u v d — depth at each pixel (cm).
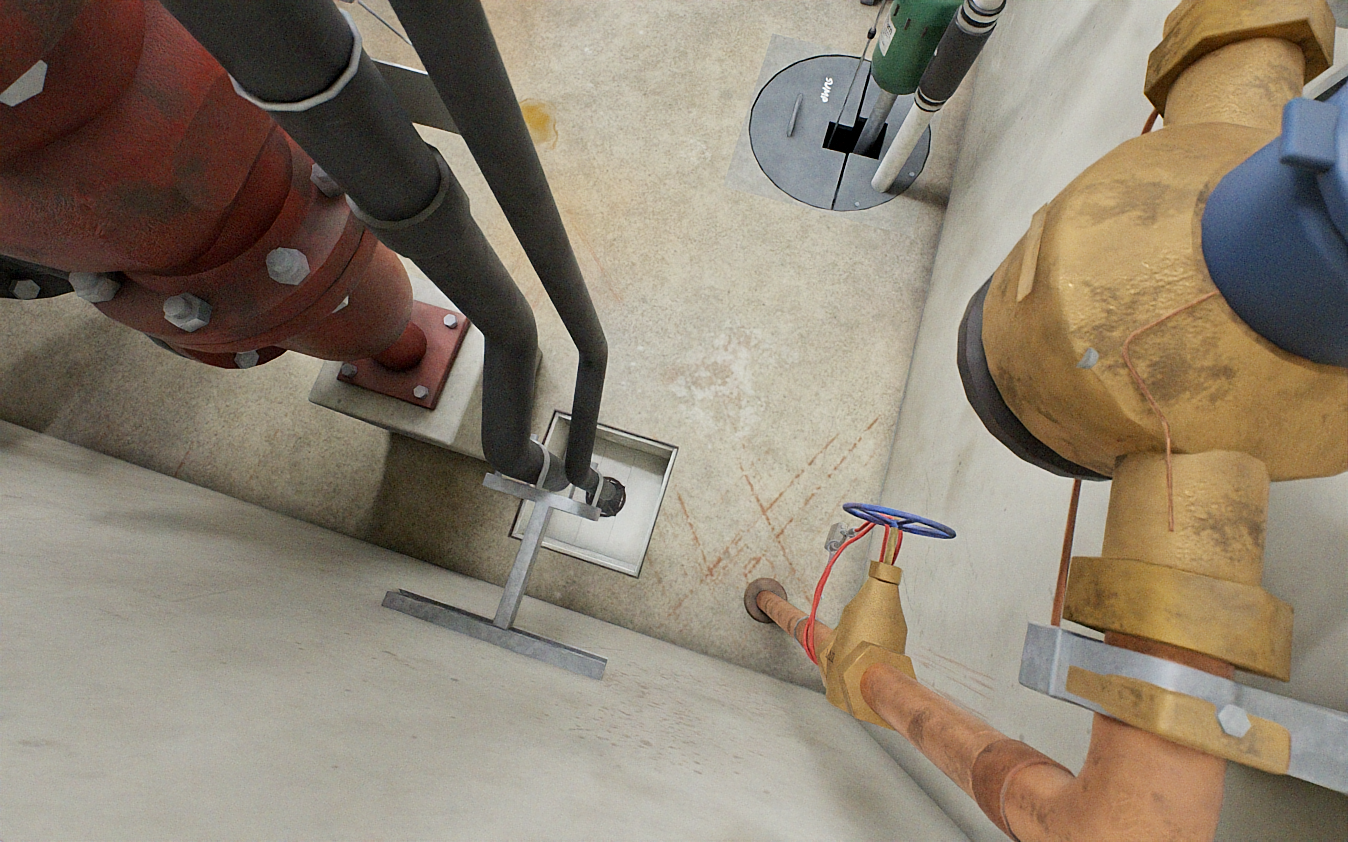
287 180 48.2
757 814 48.6
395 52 145.1
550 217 34.2
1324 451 22.2
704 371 125.2
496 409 64.5
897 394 123.4
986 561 70.9
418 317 96.8
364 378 94.6
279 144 47.3
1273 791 33.3
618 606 114.6
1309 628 33.9
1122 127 69.6
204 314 47.4
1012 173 99.4
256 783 32.3
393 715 45.6
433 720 47.0
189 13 21.7
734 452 121.1
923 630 81.8
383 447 122.5
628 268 130.9
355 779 35.6
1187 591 21.3
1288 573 36.0
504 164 28.1
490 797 38.4
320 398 96.0
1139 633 21.6
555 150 138.0
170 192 36.8
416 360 94.1
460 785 38.7
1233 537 21.8
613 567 117.3
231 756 34.0
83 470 99.6
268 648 50.8
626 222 133.5
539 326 128.1
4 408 125.8
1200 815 20.3
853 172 135.6
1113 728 22.4
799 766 64.1
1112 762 22.0
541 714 55.5
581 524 136.4
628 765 50.2
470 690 55.9
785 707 89.5
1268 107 25.9
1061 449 29.3
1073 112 83.6
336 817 31.6
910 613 87.6
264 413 124.6
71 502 77.3
